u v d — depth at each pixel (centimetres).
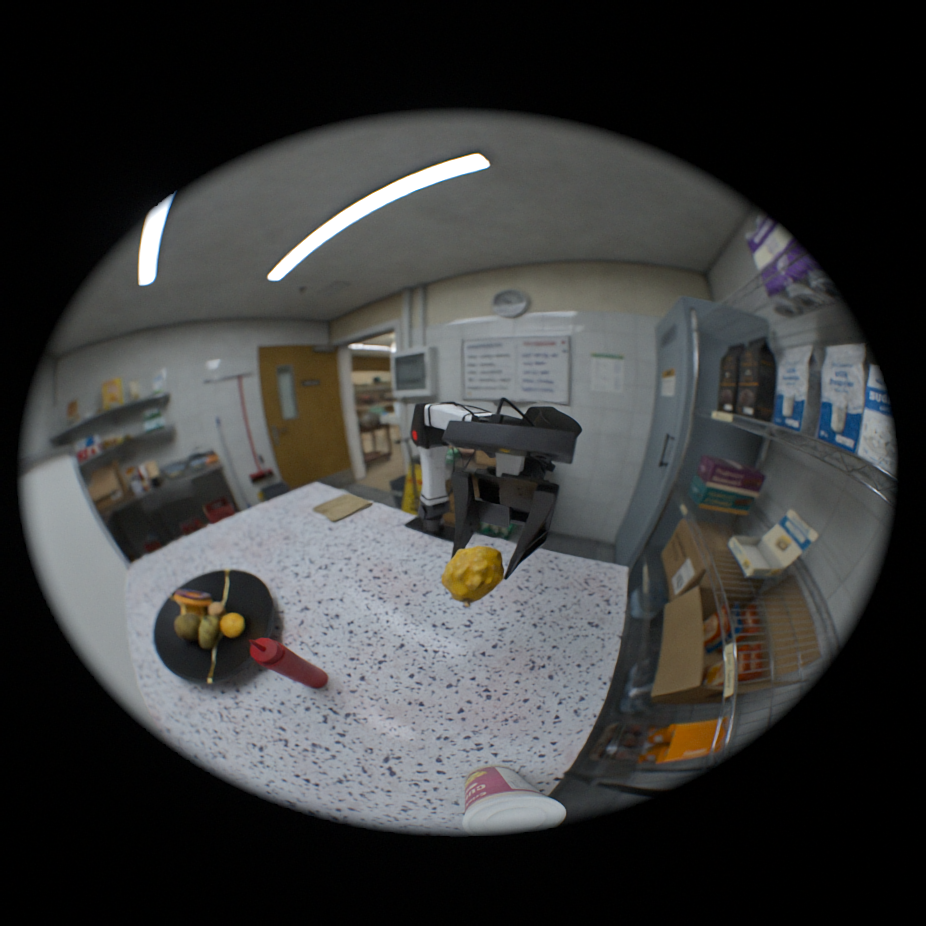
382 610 44.6
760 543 30.8
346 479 294.1
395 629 39.6
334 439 266.4
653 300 86.2
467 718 19.7
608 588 46.8
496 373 163.2
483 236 79.0
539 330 135.2
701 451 70.5
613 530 165.0
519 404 166.2
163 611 21.3
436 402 199.8
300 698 19.0
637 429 131.0
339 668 28.2
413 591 50.9
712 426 64.1
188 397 123.8
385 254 95.4
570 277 104.7
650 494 103.6
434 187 32.9
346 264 99.8
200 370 124.8
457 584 21.4
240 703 12.2
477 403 182.1
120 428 68.0
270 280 90.4
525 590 50.1
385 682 26.7
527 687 25.4
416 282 148.3
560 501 180.1
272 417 195.7
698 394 63.1
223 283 66.6
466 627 40.6
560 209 42.9
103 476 52.4
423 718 19.6
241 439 183.7
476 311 148.4
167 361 91.5
